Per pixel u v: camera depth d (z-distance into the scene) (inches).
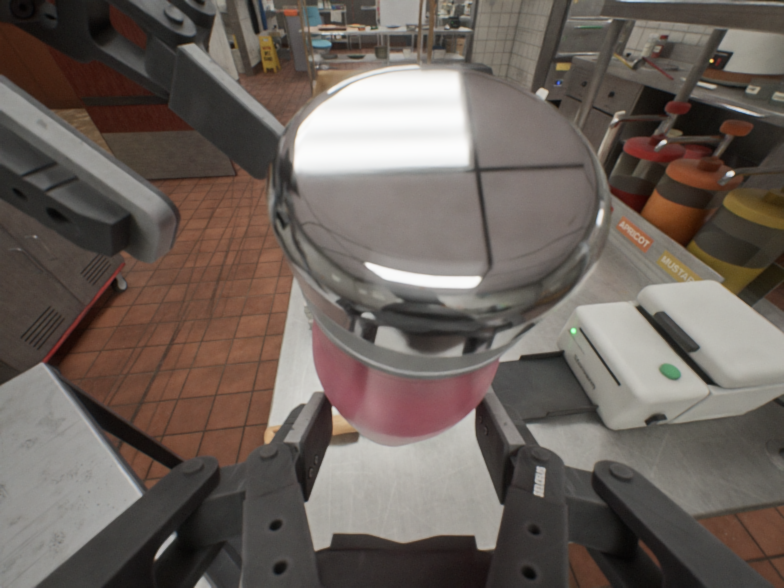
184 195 106.03
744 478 14.32
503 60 192.54
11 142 2.36
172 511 2.76
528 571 2.10
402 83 1.99
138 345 61.03
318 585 1.97
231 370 57.08
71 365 57.71
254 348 60.63
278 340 62.04
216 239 87.27
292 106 189.23
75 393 19.31
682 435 15.70
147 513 2.74
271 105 190.71
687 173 21.10
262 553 2.18
